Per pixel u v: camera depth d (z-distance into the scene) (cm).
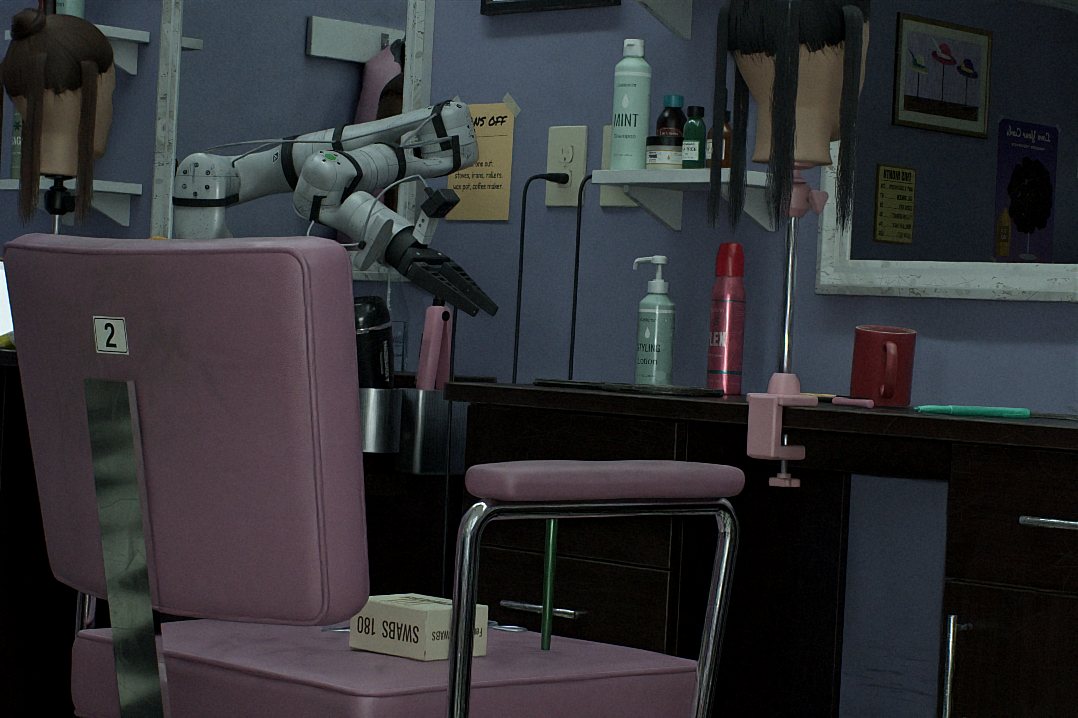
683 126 377.4
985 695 290.9
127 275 231.1
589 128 395.4
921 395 348.6
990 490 291.3
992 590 290.7
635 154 371.3
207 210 412.4
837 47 305.1
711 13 378.1
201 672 243.9
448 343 387.6
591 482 233.8
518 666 244.9
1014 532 288.8
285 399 222.8
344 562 226.0
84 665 257.5
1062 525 279.4
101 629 260.1
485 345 410.7
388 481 394.0
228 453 227.1
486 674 240.0
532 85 404.7
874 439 325.3
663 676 253.7
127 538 235.7
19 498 443.6
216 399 226.8
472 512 227.4
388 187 369.0
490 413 350.7
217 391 226.5
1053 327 333.7
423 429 383.0
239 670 240.3
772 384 310.7
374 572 392.7
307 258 220.3
